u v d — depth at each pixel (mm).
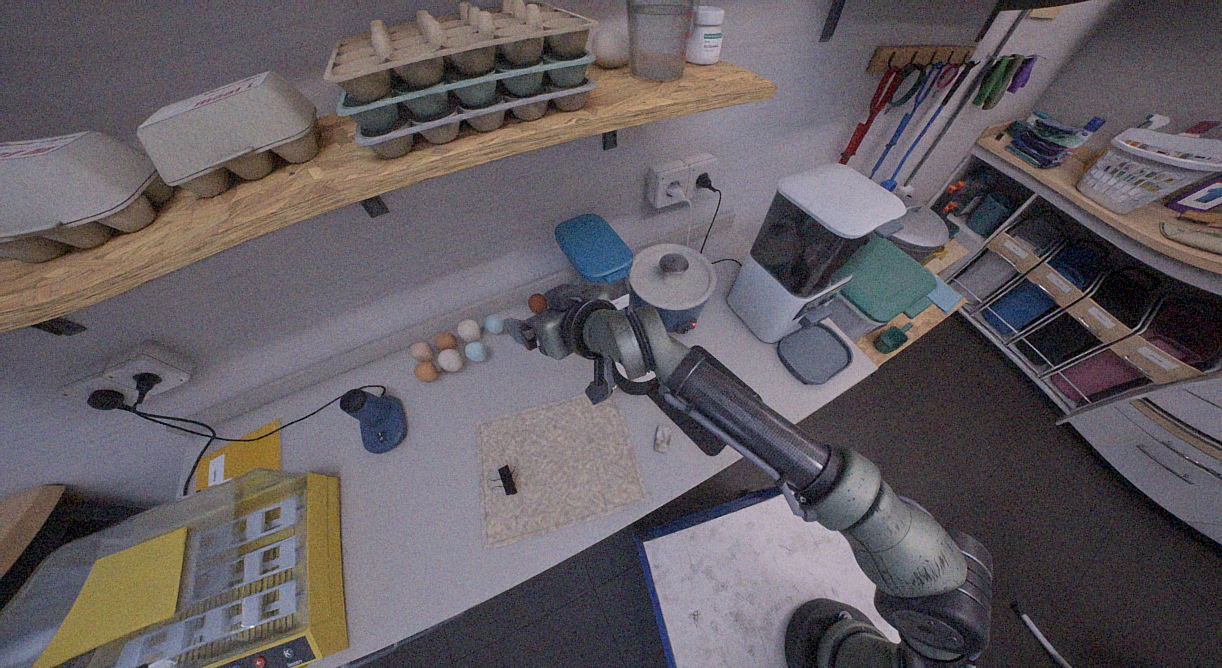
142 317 411
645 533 813
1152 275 1149
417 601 459
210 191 259
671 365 247
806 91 688
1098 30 1075
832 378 664
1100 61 1111
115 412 488
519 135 299
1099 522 1113
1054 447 1329
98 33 226
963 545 184
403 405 648
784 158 843
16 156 185
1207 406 933
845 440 1426
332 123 346
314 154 293
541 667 1005
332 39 316
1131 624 917
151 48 245
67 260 224
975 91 1003
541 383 673
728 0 469
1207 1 935
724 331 738
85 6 216
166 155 220
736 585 534
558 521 523
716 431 233
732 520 595
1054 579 1019
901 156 1132
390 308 645
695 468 571
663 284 690
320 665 402
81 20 219
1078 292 1188
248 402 620
